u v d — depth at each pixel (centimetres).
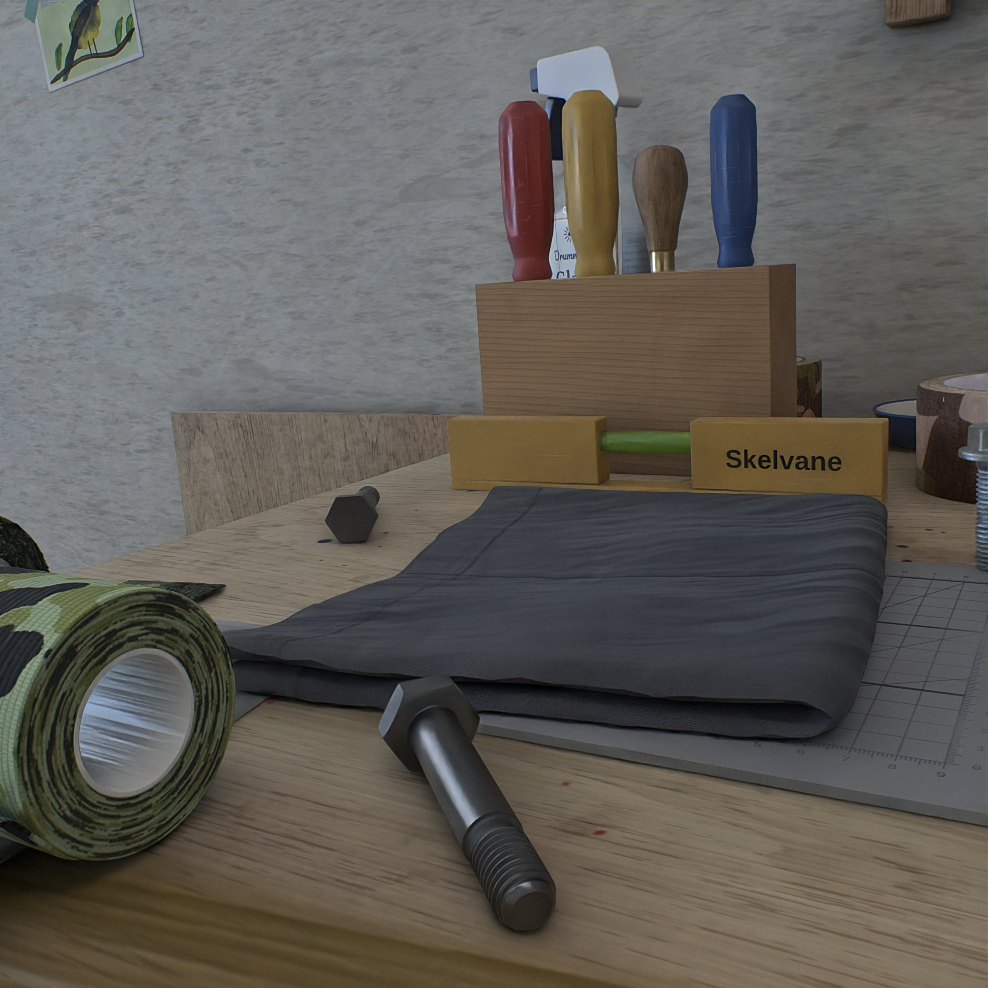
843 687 24.6
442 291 91.7
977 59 67.1
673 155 56.0
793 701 24.1
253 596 40.2
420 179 90.5
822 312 75.4
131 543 120.7
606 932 18.4
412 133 89.9
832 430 47.6
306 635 31.3
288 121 96.5
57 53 110.1
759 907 18.8
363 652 29.1
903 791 21.9
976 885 19.0
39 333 121.3
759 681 24.8
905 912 18.4
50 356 121.2
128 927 19.4
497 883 18.4
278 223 99.6
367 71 91.0
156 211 107.6
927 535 42.5
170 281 108.6
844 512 41.6
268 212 99.9
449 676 25.2
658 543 40.0
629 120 79.8
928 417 48.9
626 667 26.4
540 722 26.5
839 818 21.6
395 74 89.6
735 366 54.9
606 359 58.6
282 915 19.5
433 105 88.3
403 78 89.2
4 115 116.6
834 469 47.9
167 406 112.8
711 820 21.8
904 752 23.6
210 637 23.0
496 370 62.5
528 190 60.2
